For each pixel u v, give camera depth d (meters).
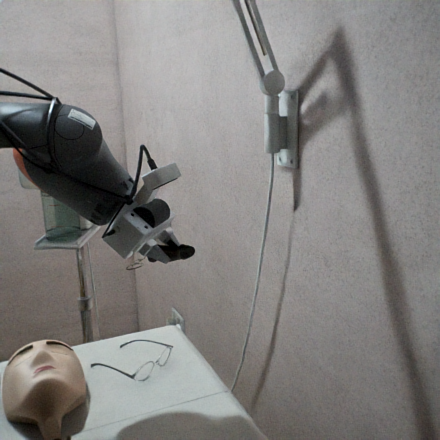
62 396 0.888
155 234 0.831
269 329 1.144
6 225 2.098
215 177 1.325
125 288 2.357
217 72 1.232
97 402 0.976
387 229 0.747
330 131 0.844
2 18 1.946
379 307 0.785
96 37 2.086
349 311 0.858
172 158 1.637
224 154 1.254
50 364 0.926
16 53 1.986
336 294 0.886
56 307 2.249
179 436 0.874
